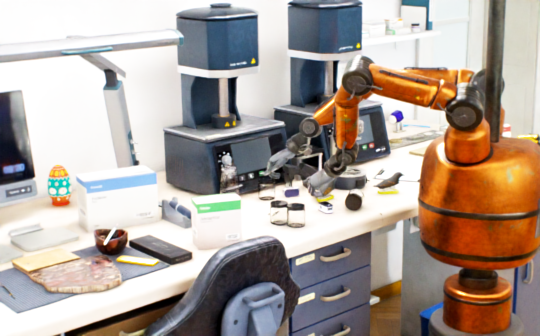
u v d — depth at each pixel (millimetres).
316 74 4014
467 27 5653
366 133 3932
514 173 2847
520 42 5559
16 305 2533
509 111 5703
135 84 3705
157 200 3201
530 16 5482
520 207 2869
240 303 2632
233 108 3721
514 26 5569
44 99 3455
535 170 2883
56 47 2726
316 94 4036
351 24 3814
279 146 3616
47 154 3505
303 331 3159
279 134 3620
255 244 2653
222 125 3573
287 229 3126
